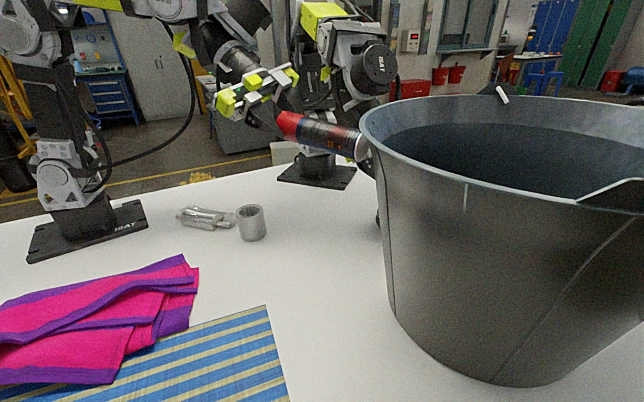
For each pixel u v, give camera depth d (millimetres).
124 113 4772
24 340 318
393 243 288
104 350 317
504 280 203
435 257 234
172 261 454
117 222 559
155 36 4487
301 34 598
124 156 3450
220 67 423
